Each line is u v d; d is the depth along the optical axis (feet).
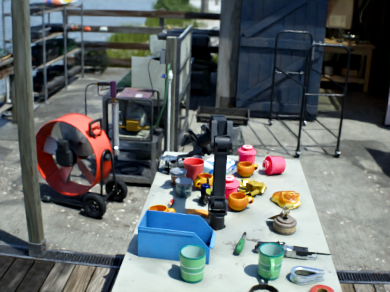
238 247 6.081
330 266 5.898
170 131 14.660
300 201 7.659
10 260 10.566
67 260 10.814
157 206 6.899
